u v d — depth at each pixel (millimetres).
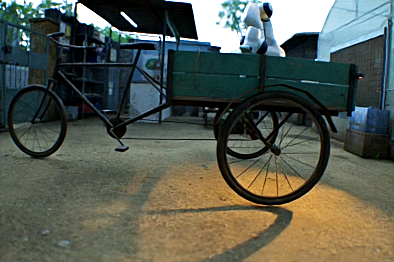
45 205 1159
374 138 2648
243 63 1334
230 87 1357
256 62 1328
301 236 1018
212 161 2277
